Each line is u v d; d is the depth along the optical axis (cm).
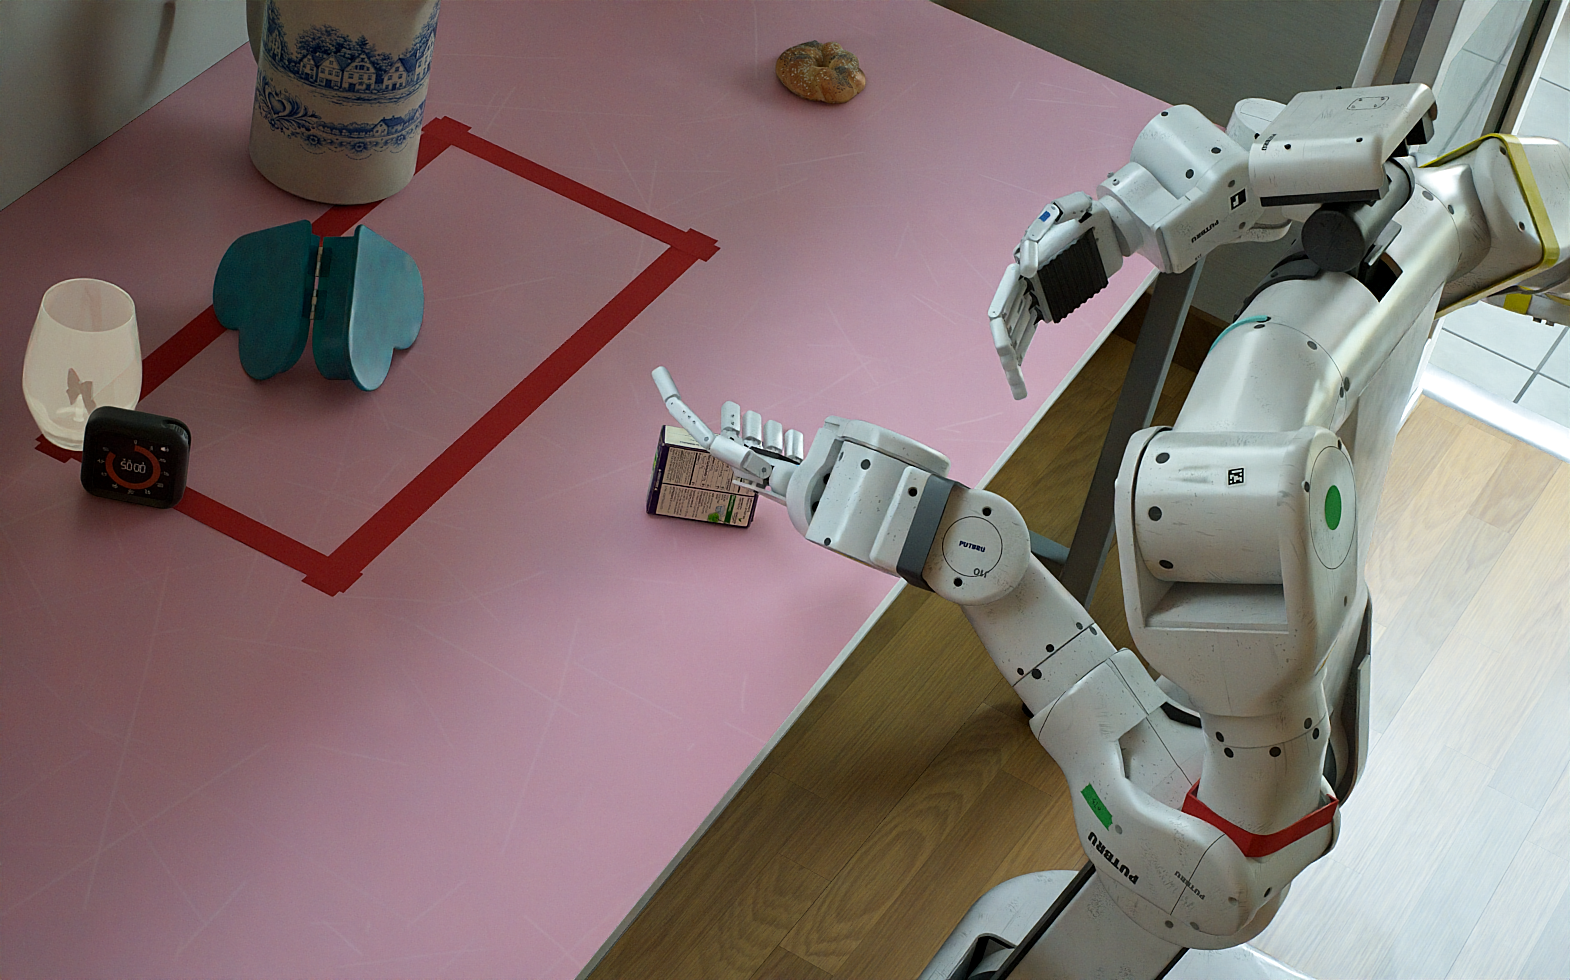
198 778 238.9
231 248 281.4
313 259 274.8
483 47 323.4
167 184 295.0
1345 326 231.4
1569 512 437.1
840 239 309.8
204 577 255.7
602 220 304.4
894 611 393.3
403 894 234.1
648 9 335.3
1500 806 387.9
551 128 314.6
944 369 296.9
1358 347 231.6
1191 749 240.1
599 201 306.6
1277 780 228.1
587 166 310.8
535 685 253.8
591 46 327.5
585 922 235.6
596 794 245.9
